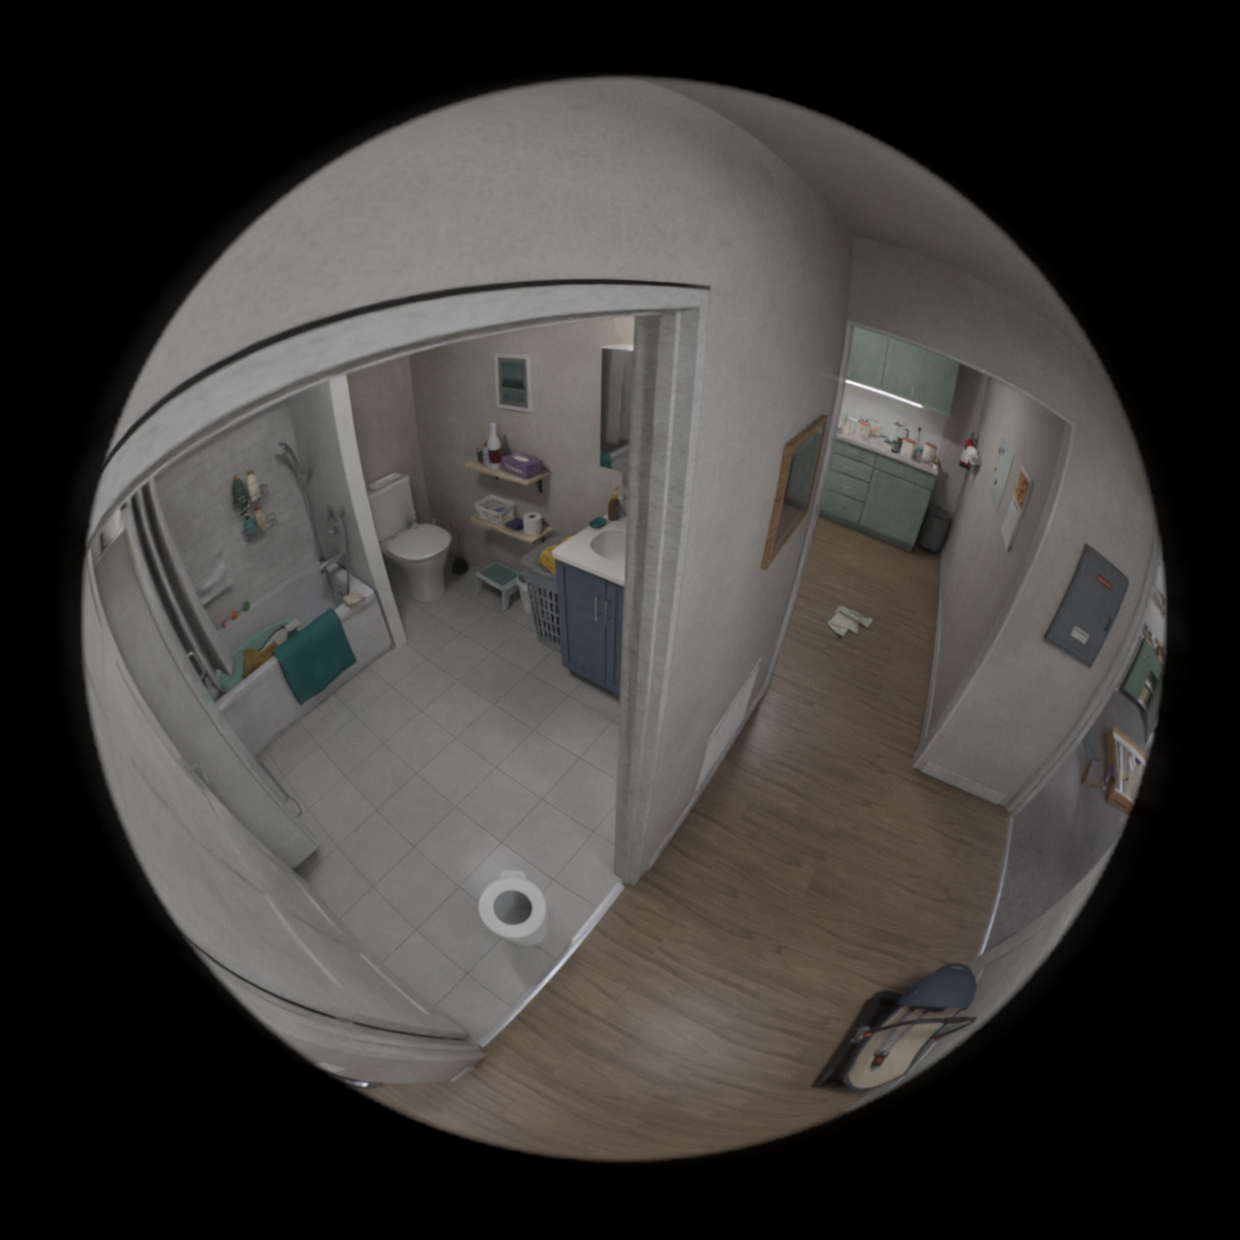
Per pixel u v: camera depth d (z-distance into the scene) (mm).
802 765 2369
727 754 2432
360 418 2748
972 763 2057
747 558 1263
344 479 2184
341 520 2388
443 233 238
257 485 2199
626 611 985
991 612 1944
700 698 1409
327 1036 406
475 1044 1228
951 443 3721
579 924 1726
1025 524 1667
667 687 1078
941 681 2548
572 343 2156
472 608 3281
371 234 194
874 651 3055
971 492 3291
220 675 2174
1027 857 1701
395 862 1857
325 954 865
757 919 1736
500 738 2466
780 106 230
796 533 1812
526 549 3214
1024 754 1811
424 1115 747
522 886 1582
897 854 1914
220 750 1202
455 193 220
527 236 298
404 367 2851
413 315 262
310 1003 476
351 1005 633
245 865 905
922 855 1886
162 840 407
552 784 2270
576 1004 1437
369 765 2254
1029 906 1431
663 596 906
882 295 1282
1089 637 1309
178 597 1663
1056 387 991
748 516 1126
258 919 647
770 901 1800
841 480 4149
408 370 2892
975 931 1458
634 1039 1315
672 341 611
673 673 1075
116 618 698
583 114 231
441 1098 922
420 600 3302
